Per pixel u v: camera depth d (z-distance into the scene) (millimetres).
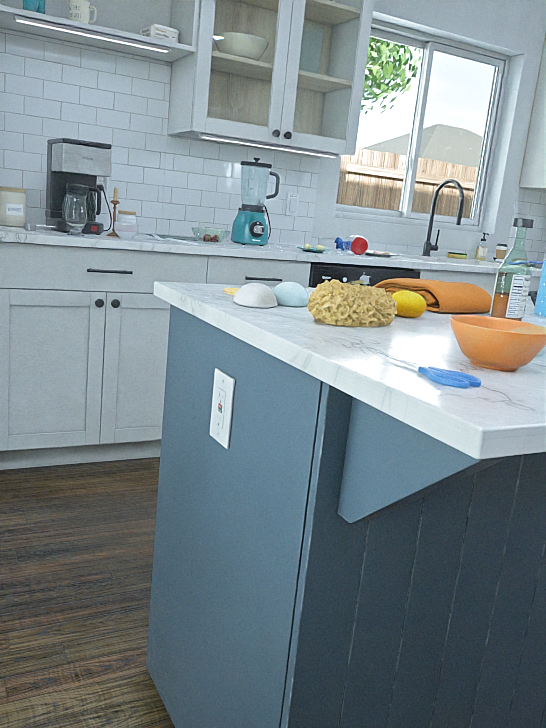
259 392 1055
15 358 2473
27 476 2586
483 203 4228
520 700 1255
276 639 1018
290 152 3412
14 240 2342
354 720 1059
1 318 2409
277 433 1004
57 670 1565
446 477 745
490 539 1103
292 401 963
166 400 1446
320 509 923
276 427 1007
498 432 611
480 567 1109
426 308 1383
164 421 1459
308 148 3112
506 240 4250
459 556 1078
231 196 3333
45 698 1476
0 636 1661
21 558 2017
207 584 1257
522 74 3986
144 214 3158
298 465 951
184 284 1410
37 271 2426
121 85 2973
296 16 2925
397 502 830
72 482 2575
